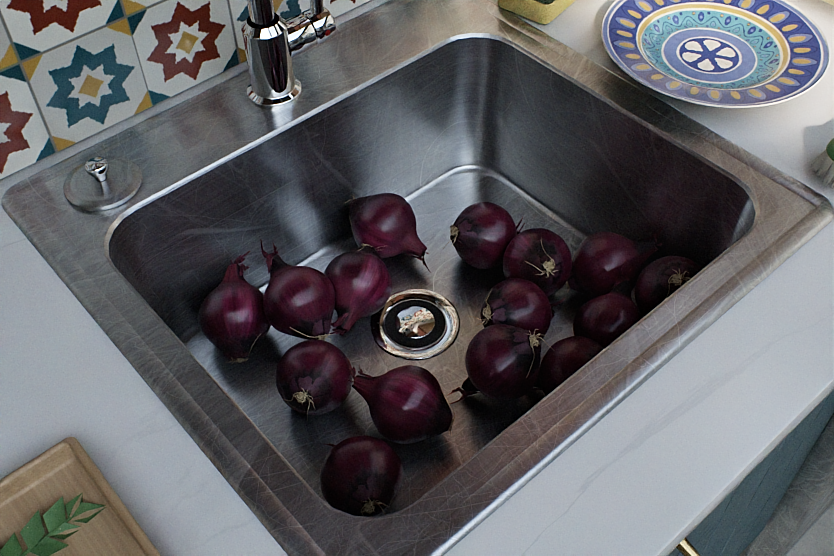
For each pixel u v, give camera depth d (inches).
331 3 37.74
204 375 26.32
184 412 25.42
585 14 38.42
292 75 34.25
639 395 25.77
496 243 36.12
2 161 31.60
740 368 26.33
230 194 33.60
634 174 35.12
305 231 37.44
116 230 30.61
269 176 34.45
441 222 39.78
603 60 36.26
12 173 32.14
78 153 32.78
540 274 34.24
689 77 35.05
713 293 28.08
